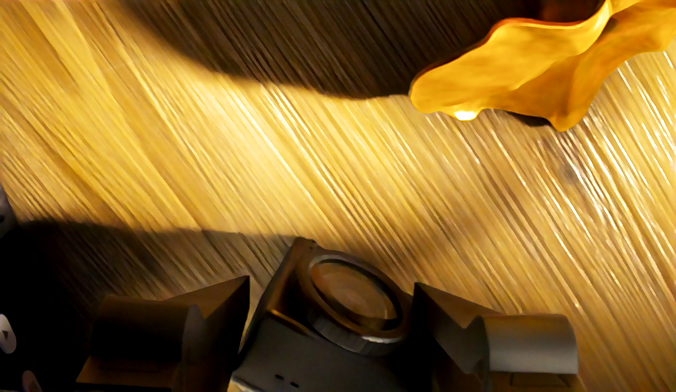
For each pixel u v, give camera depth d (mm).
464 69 191
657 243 248
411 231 259
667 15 199
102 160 266
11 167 272
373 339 226
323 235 264
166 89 253
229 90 250
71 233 279
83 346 298
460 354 201
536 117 239
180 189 266
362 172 254
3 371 255
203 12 242
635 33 210
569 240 252
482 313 216
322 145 252
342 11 235
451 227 257
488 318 184
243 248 271
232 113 253
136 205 271
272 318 226
